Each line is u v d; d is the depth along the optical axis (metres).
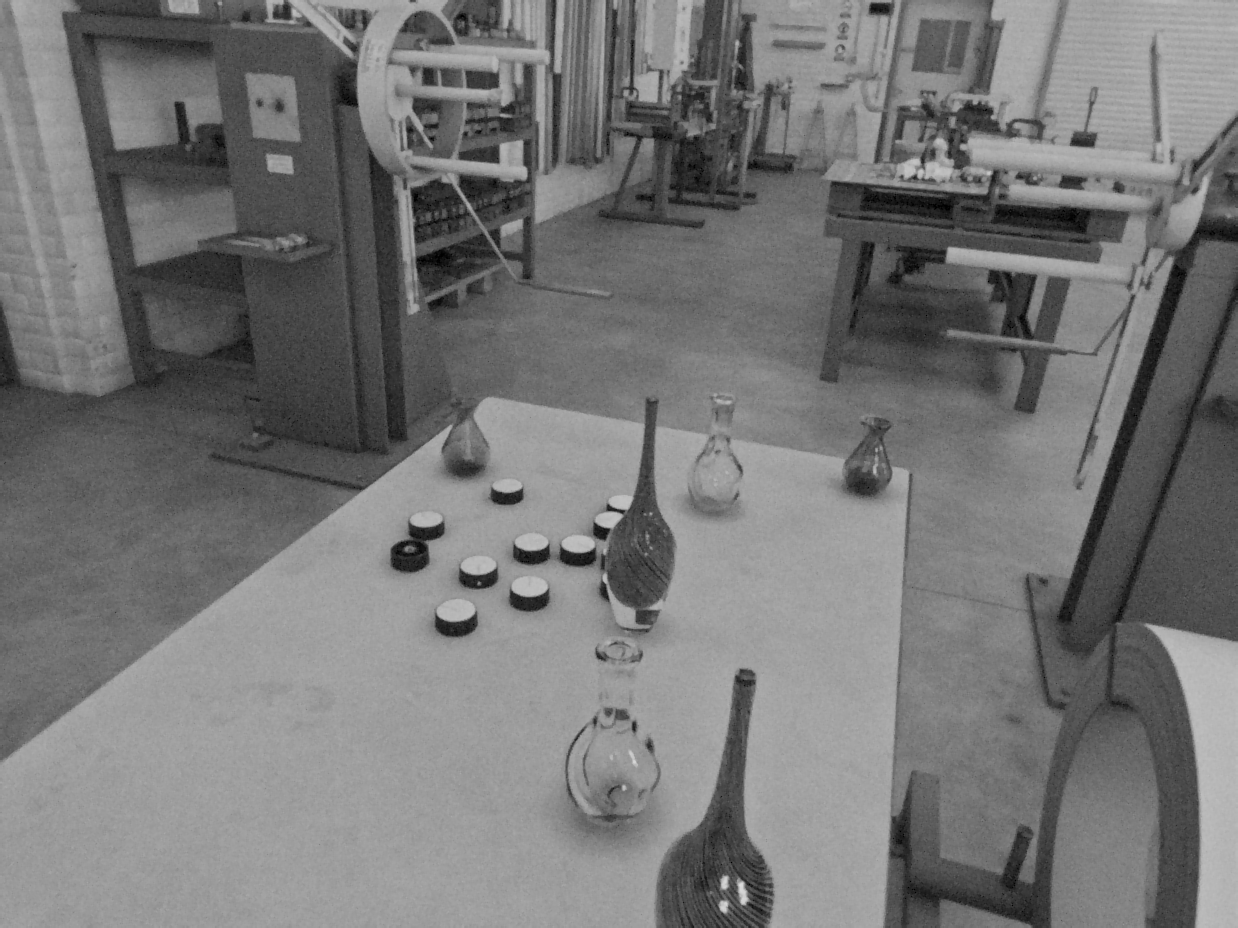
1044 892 1.282
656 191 7.313
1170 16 9.754
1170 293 1.959
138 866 0.726
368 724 0.889
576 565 1.178
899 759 1.874
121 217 3.275
